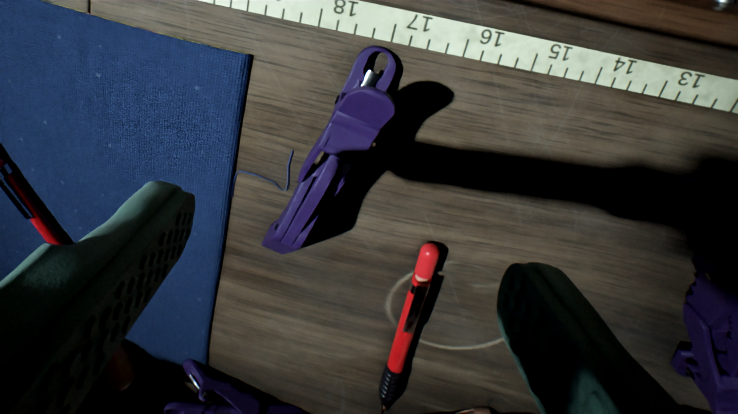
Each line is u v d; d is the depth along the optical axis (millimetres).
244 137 169
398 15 142
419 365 190
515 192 151
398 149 156
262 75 160
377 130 132
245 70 159
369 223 169
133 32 166
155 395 255
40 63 183
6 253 241
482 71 141
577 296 68
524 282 75
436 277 170
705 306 129
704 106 126
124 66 172
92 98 181
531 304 70
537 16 132
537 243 155
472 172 152
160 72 168
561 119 139
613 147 137
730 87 122
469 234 160
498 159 148
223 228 186
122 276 57
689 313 136
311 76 155
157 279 73
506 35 136
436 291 173
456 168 153
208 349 223
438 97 147
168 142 178
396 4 141
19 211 222
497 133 146
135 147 183
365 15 145
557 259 155
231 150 171
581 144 140
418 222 164
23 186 209
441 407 196
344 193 167
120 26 167
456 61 142
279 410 218
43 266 54
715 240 122
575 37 130
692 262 131
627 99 131
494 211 155
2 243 238
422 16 140
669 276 146
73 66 178
